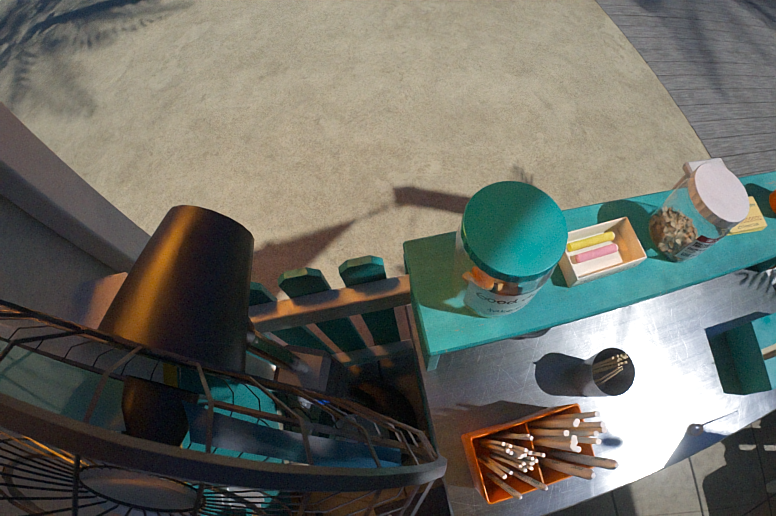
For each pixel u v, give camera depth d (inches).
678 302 28.27
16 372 7.01
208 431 4.22
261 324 31.02
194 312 9.68
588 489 23.15
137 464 3.31
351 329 43.63
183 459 3.62
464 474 24.02
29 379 7.17
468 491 23.55
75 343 21.60
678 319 27.70
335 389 26.27
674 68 92.26
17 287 17.29
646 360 26.56
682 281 17.99
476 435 20.69
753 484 50.73
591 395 24.43
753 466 52.08
